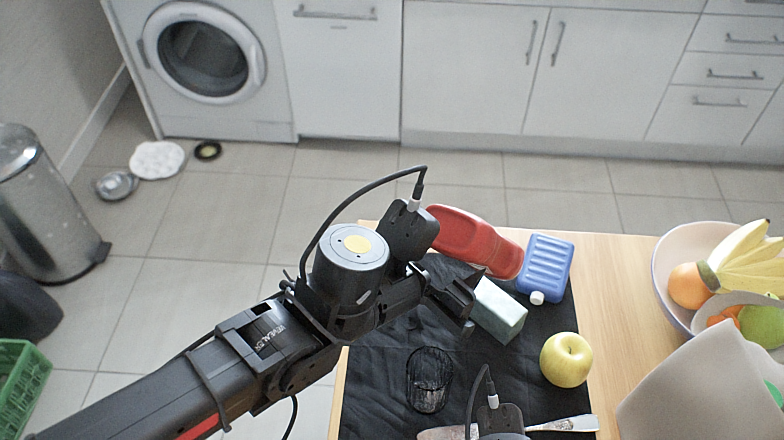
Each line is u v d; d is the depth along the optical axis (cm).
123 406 38.8
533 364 88.1
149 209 225.2
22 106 204.6
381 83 217.2
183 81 223.5
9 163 164.3
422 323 92.4
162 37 208.3
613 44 200.1
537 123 229.4
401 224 52.0
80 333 189.7
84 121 243.0
